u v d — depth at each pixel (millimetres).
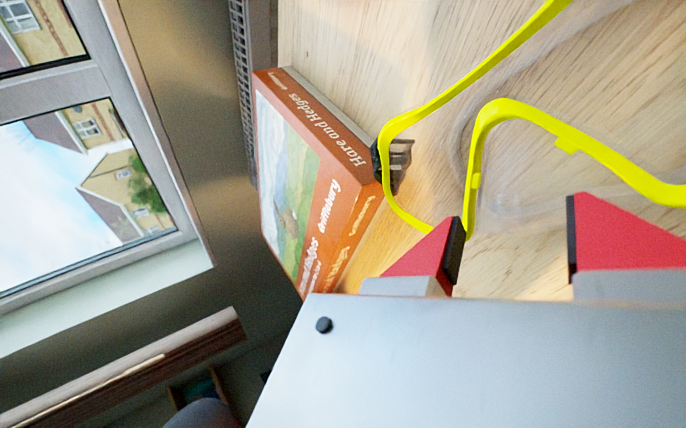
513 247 170
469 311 51
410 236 252
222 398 1765
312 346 77
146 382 918
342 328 73
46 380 991
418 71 173
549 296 162
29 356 826
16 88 442
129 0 333
